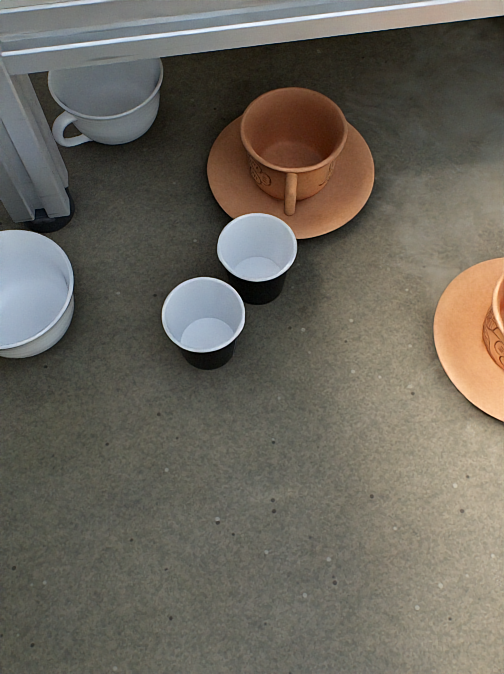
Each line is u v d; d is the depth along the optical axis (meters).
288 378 0.532
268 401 0.524
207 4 0.406
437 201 0.602
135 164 0.620
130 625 0.457
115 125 0.583
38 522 0.486
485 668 0.446
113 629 0.456
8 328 0.543
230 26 0.424
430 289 0.565
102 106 0.640
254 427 0.515
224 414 0.519
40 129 0.517
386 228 0.590
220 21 0.425
